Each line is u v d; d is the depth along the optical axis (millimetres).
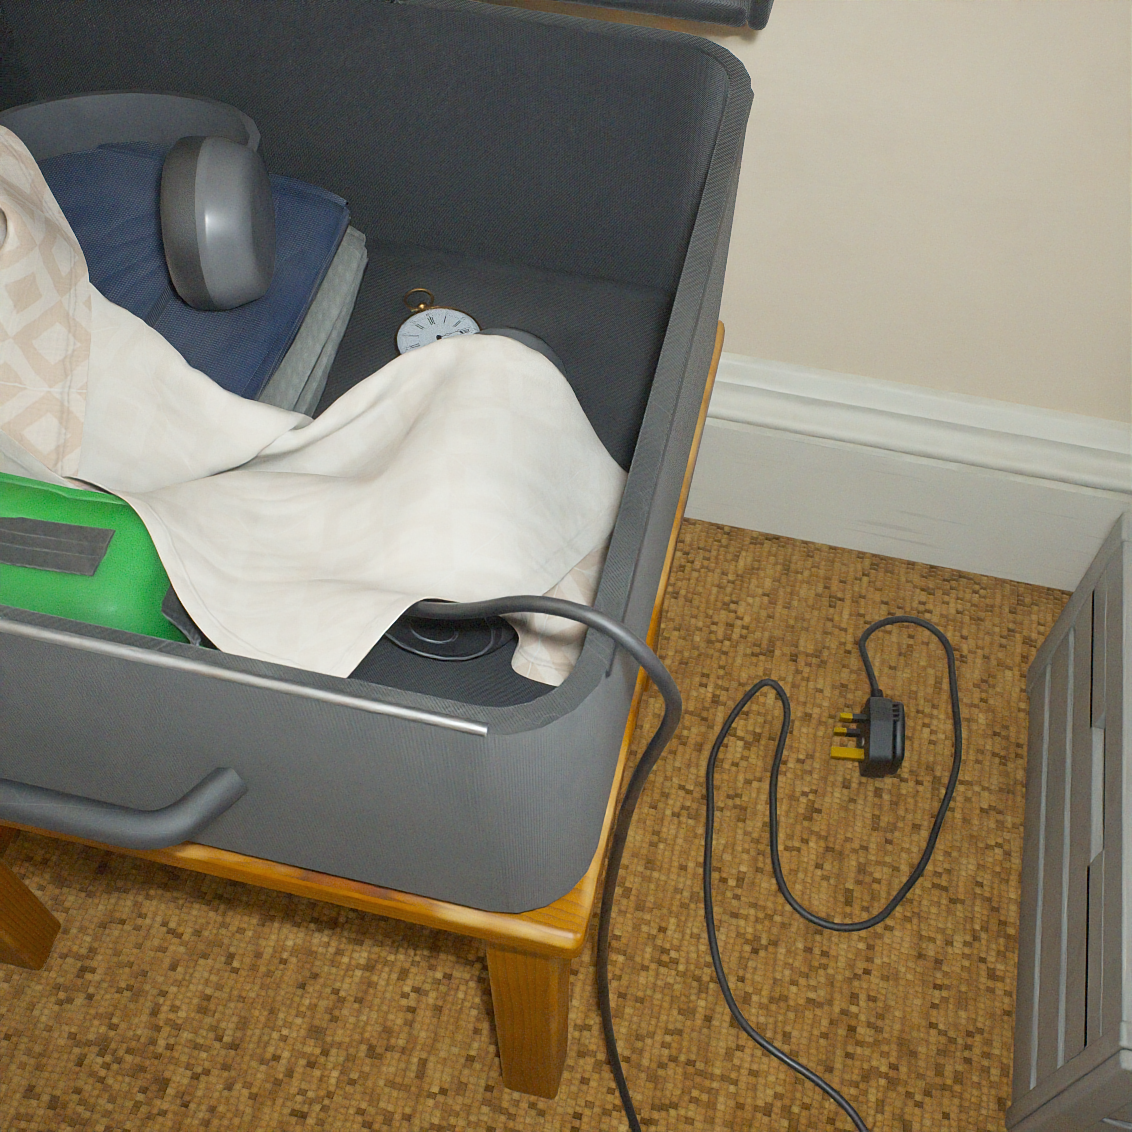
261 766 445
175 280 549
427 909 527
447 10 580
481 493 528
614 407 646
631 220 653
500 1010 668
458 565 509
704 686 974
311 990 849
